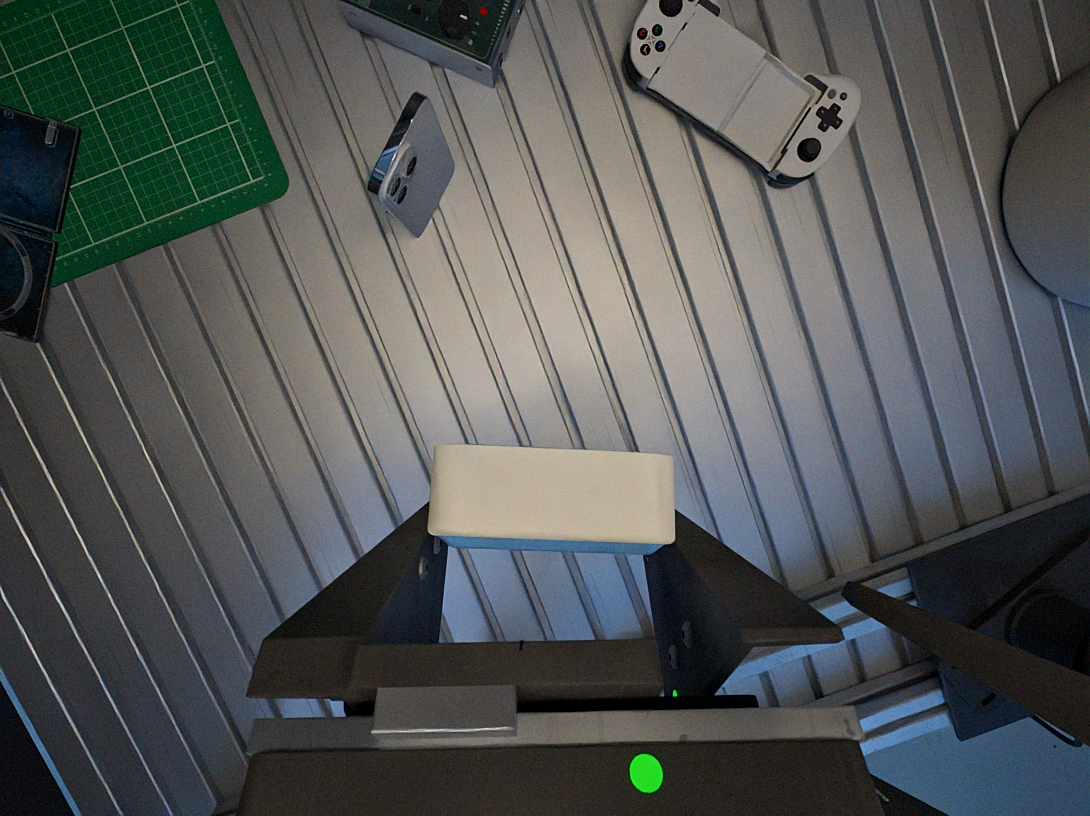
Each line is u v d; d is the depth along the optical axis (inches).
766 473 20.53
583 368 19.86
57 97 18.16
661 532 5.62
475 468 5.62
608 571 20.84
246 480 20.03
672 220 19.29
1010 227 19.15
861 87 18.91
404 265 19.70
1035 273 19.32
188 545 20.28
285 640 3.91
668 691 6.11
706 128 18.30
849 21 18.63
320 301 19.31
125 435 19.71
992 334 20.10
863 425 20.40
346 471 20.09
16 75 18.04
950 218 19.54
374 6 16.79
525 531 5.51
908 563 19.24
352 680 3.55
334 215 18.97
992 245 19.79
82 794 21.40
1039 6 18.79
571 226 19.23
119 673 20.82
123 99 18.22
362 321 19.48
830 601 19.75
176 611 20.86
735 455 20.89
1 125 18.20
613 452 5.76
